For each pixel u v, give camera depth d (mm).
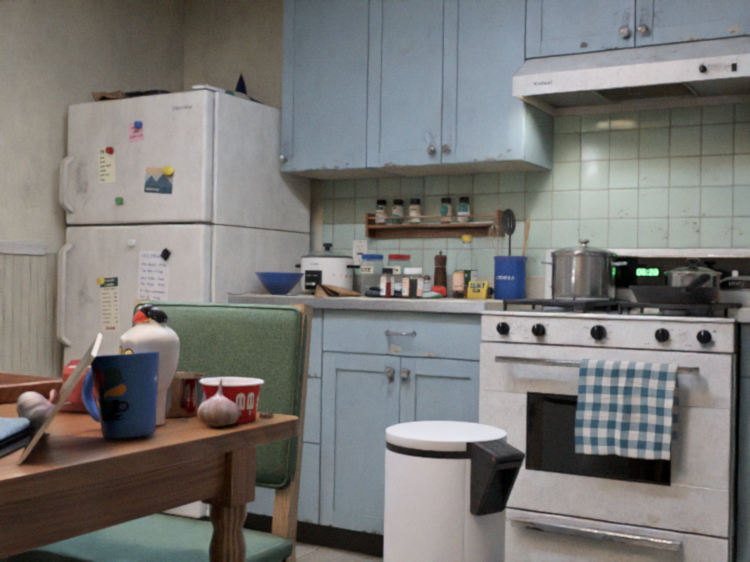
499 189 3679
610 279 3184
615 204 3455
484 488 2203
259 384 1427
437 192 3810
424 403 3167
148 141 3565
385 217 3844
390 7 3570
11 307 3641
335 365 3331
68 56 3866
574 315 2832
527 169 3563
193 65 4446
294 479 1822
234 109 3577
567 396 2836
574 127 3533
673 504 2681
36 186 3736
